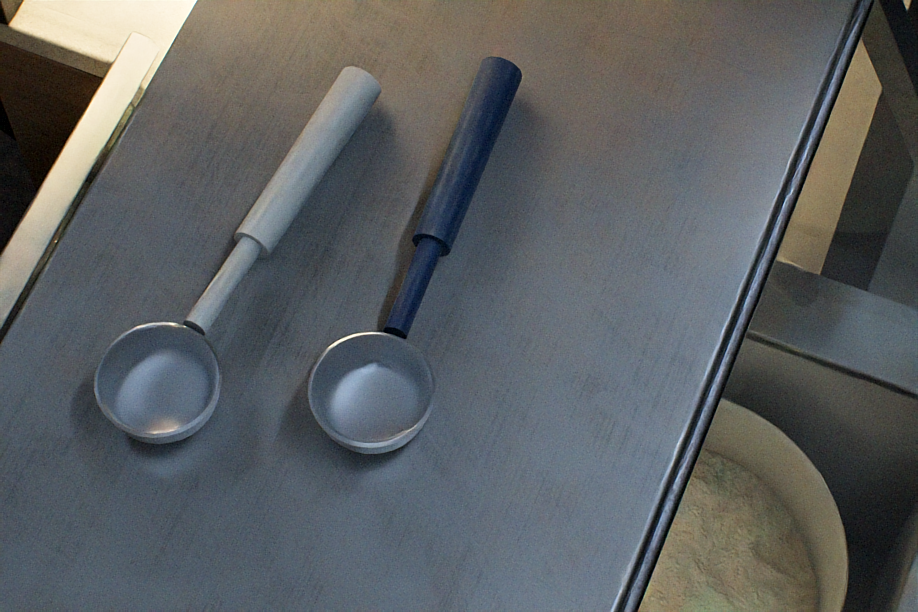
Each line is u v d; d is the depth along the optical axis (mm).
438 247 912
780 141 965
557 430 894
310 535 869
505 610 857
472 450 889
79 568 859
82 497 873
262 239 907
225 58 976
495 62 956
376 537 870
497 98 947
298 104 965
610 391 904
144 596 854
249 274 924
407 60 978
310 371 903
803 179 988
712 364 912
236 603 854
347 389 895
